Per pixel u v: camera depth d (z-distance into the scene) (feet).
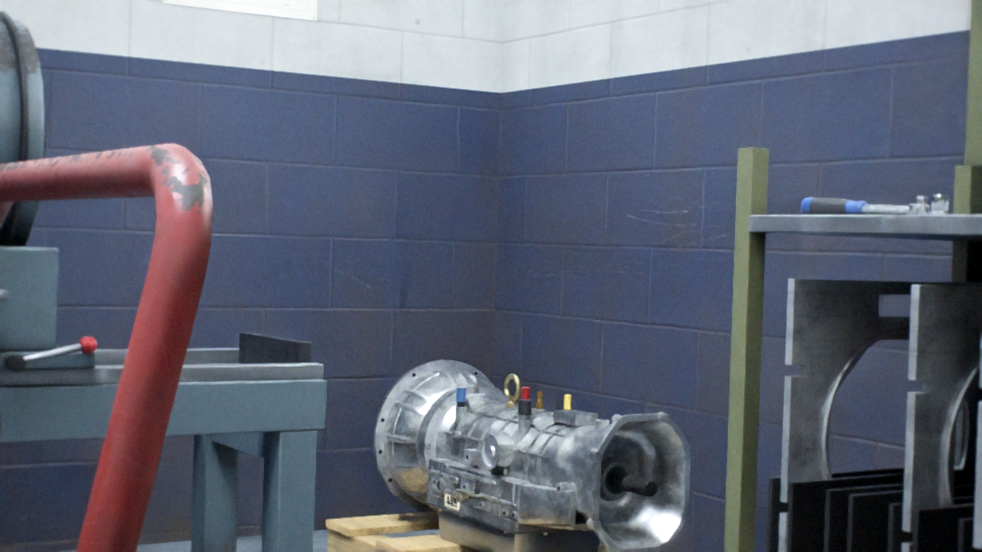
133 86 12.758
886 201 10.361
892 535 7.677
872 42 10.502
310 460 9.651
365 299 14.007
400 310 14.210
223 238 13.236
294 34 13.537
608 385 13.115
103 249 12.665
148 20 12.810
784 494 8.411
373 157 14.004
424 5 14.242
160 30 12.869
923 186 10.078
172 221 2.089
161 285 2.065
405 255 14.220
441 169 14.400
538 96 14.164
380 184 14.053
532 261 14.200
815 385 8.487
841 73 10.755
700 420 12.032
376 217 14.041
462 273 14.563
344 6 13.794
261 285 13.444
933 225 7.395
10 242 8.853
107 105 12.644
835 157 10.791
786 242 11.213
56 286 8.874
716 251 11.902
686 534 12.157
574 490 10.421
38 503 12.442
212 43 13.123
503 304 14.631
